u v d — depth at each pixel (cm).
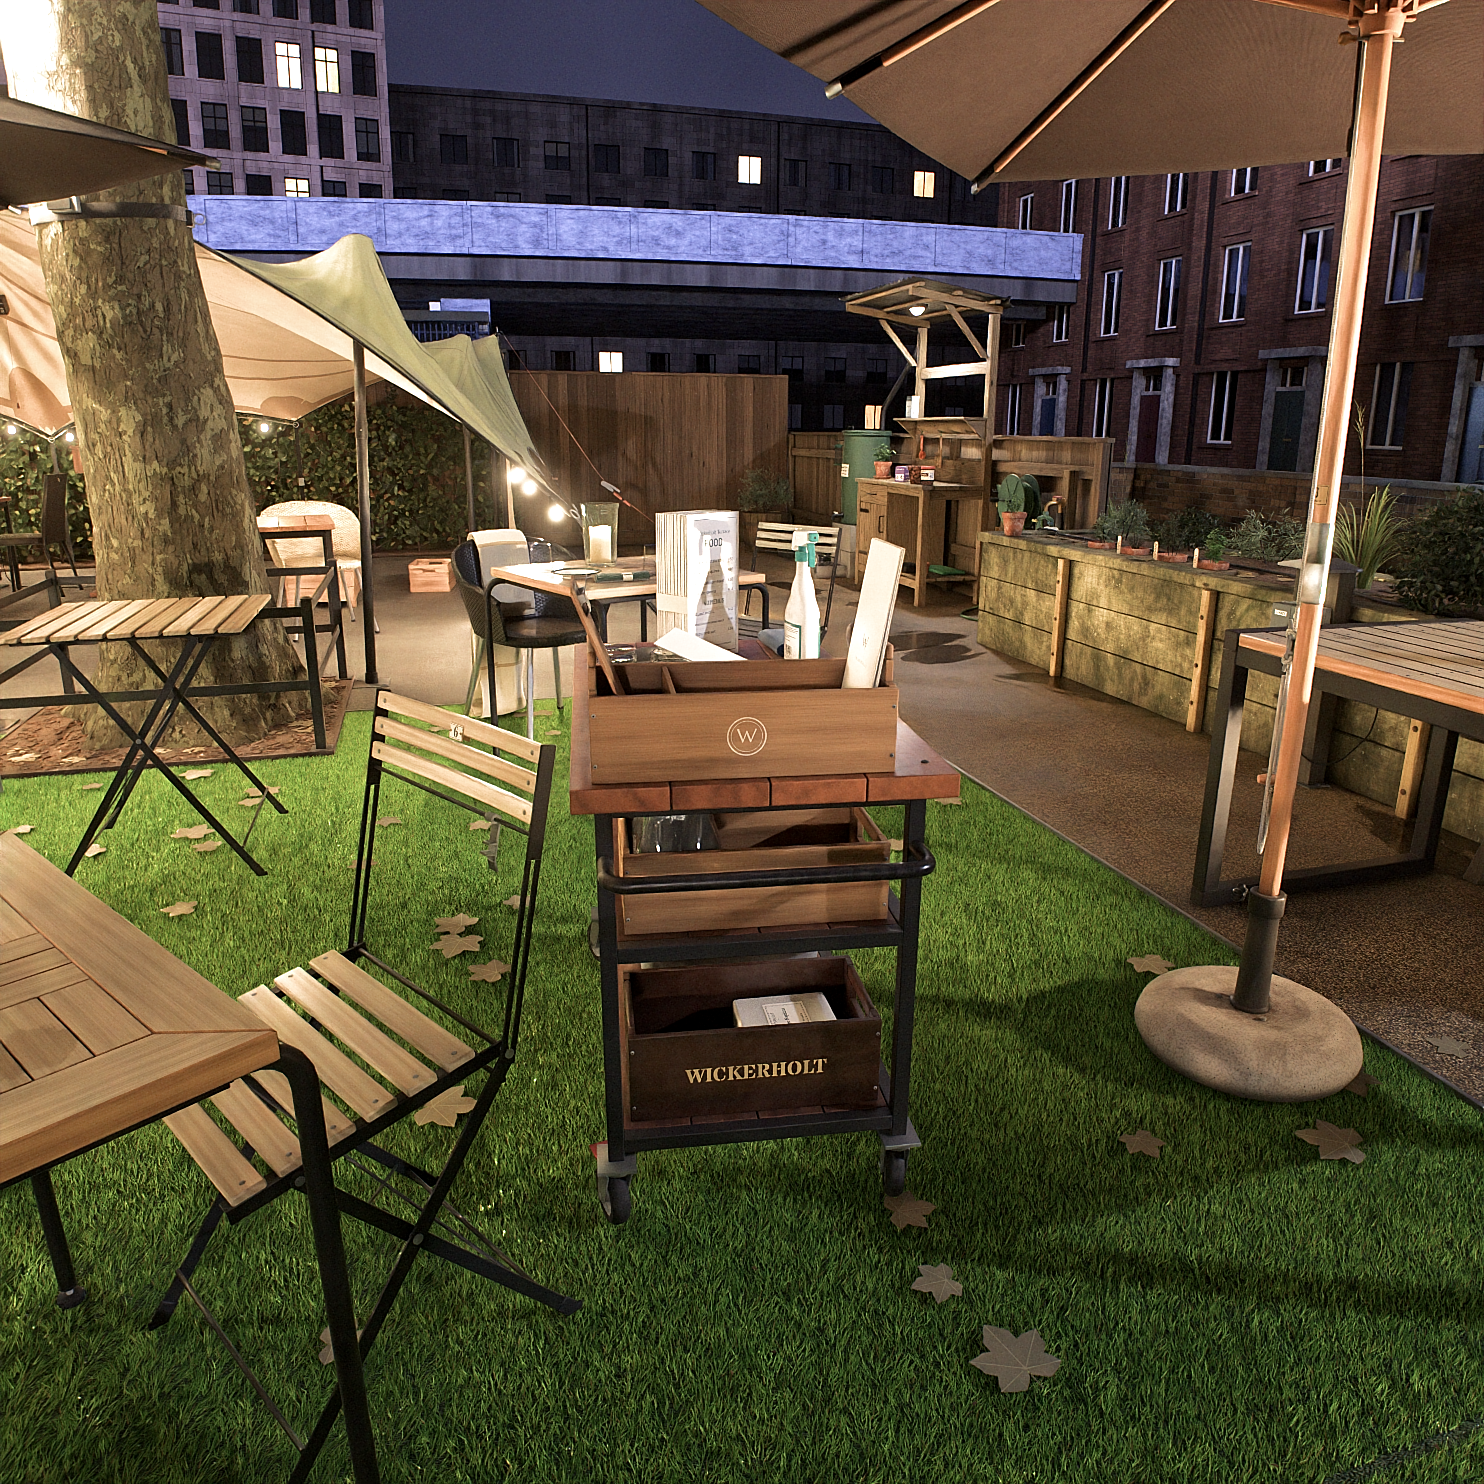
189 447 401.0
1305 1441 129.3
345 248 469.9
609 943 151.8
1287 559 501.2
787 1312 151.9
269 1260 159.2
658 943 154.1
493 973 244.7
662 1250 163.3
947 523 823.8
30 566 953.8
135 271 374.5
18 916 106.1
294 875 297.5
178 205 385.3
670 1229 167.6
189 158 263.3
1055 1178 179.0
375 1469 107.9
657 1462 128.0
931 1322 149.8
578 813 140.8
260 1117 120.4
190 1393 135.3
